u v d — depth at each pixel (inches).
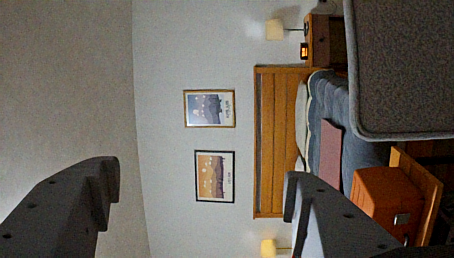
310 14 111.75
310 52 113.67
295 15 128.64
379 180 39.24
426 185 33.25
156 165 146.35
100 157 2.93
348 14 13.52
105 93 115.85
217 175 142.24
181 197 146.86
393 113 12.52
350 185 53.12
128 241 129.47
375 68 12.81
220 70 136.22
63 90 88.62
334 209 1.98
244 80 135.37
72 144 92.97
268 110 133.75
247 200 142.48
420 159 44.97
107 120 117.29
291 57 131.29
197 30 135.27
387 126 12.69
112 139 121.07
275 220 142.00
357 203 41.14
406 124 12.41
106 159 2.86
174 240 151.01
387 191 35.90
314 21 112.34
